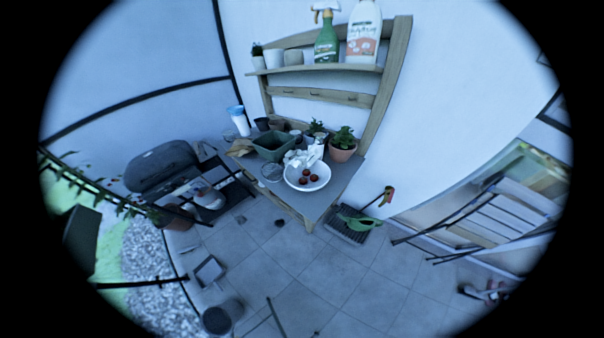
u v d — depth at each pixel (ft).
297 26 1.058
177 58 1.552
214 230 2.806
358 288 1.648
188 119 2.460
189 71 1.894
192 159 1.876
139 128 1.659
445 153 1.000
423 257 1.953
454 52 0.478
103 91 0.832
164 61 1.407
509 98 0.364
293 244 2.646
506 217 0.649
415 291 1.309
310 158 1.297
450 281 1.215
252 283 1.767
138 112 1.522
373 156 1.713
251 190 4.113
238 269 2.011
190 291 1.307
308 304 1.421
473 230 0.986
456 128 0.809
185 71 1.833
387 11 0.533
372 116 1.203
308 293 1.635
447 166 1.043
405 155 1.361
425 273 1.601
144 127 1.738
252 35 1.501
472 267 1.257
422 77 0.774
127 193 1.744
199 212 2.942
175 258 1.899
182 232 2.578
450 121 0.820
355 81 1.207
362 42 0.666
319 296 1.570
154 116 1.819
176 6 0.811
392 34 0.591
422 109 0.947
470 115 0.664
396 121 1.203
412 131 1.143
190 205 3.410
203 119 2.760
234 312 0.995
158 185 1.473
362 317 1.071
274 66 1.311
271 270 2.070
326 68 0.895
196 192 2.679
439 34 0.455
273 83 2.045
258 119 2.362
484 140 0.657
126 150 1.566
